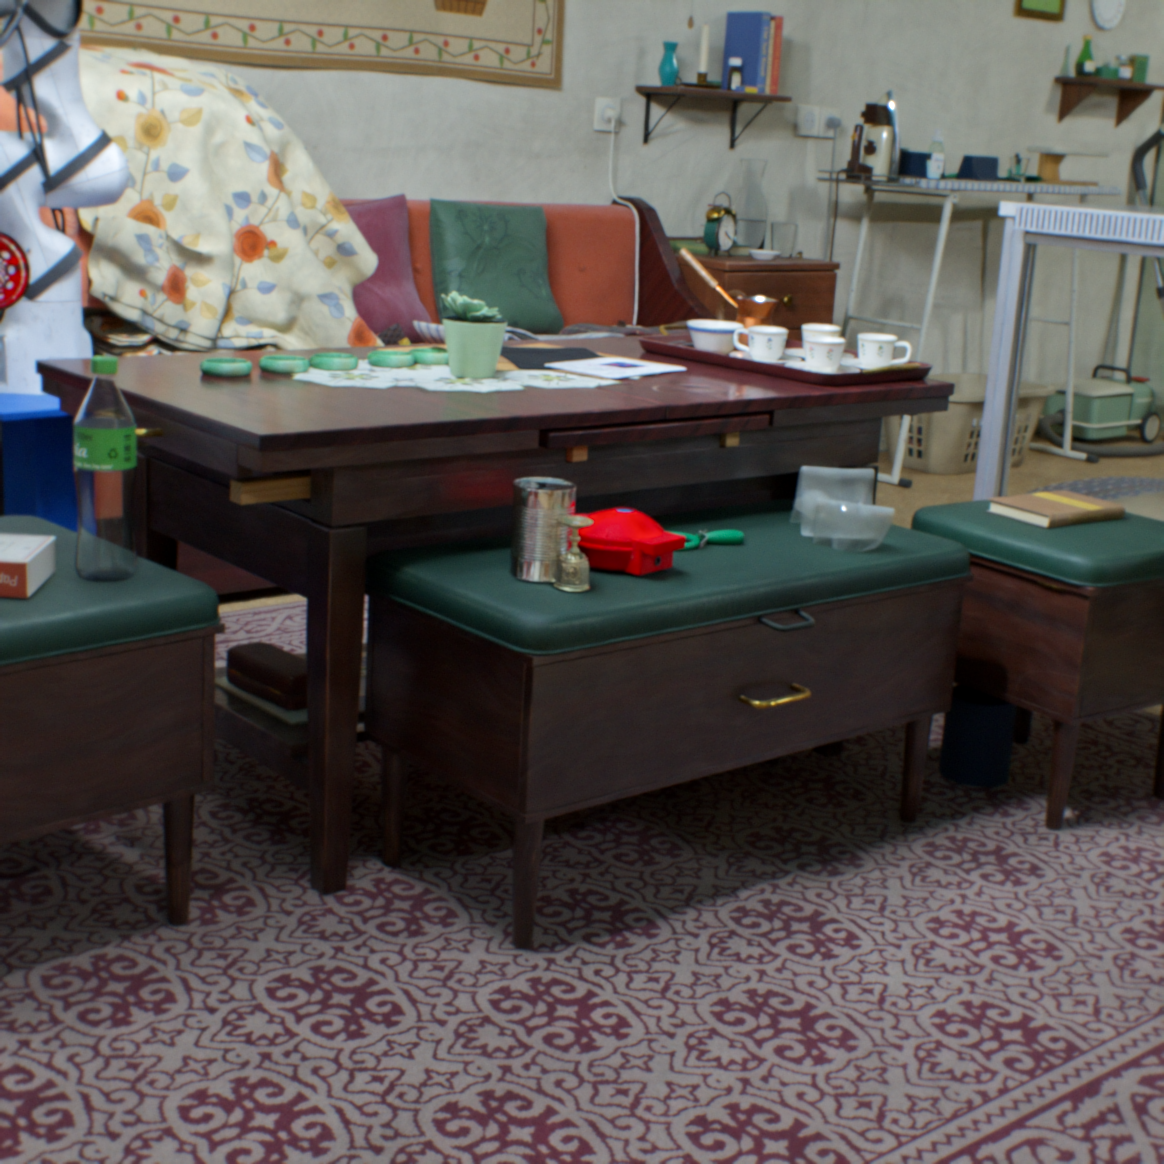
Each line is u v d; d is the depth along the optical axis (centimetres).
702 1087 178.2
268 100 393.6
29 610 183.0
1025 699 250.8
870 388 255.9
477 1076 177.7
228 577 338.9
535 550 204.0
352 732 212.5
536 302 417.6
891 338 270.0
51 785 187.0
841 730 232.5
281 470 193.3
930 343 566.8
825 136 511.3
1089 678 244.5
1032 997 201.6
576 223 440.0
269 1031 183.8
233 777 252.6
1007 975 206.6
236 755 261.3
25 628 179.8
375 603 217.1
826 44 504.9
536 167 446.9
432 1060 180.2
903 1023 193.8
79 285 270.0
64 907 209.0
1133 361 641.0
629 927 213.0
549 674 195.6
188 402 207.8
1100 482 525.6
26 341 266.3
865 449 263.3
